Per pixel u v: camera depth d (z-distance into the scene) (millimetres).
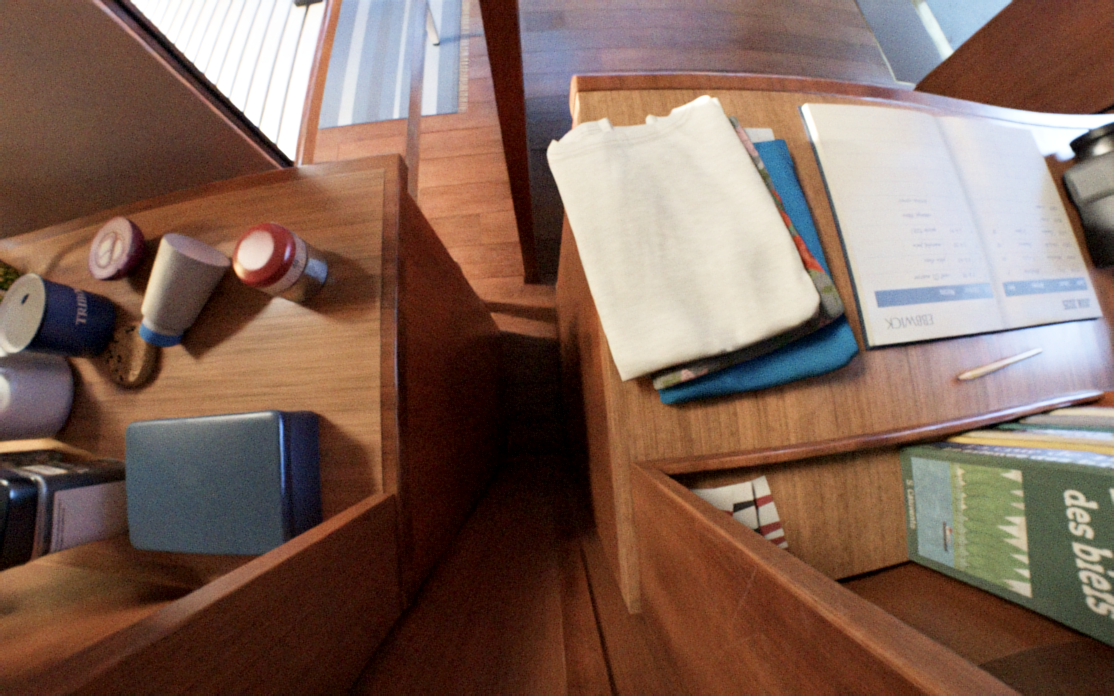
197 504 244
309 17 549
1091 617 139
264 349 319
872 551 265
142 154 377
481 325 820
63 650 171
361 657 210
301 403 310
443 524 420
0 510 183
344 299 326
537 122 1352
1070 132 340
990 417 260
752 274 266
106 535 255
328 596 189
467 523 542
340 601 199
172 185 451
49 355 294
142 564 284
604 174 292
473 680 216
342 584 205
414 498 339
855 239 301
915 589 236
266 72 529
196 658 102
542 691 203
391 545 278
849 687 62
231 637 120
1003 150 320
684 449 282
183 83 298
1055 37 794
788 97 338
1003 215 304
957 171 318
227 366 316
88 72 251
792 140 329
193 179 448
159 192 459
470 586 347
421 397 386
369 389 312
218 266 298
